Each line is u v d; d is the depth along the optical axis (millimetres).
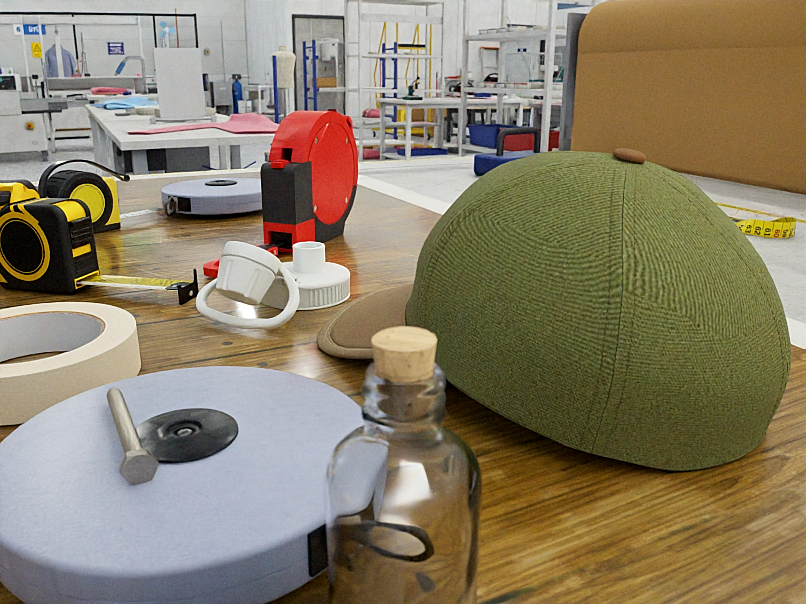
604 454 283
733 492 272
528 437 316
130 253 636
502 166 358
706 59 1137
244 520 207
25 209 496
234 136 2595
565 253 281
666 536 246
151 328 448
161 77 3295
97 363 339
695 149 1189
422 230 735
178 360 398
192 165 3460
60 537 198
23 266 514
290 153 658
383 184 1063
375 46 13448
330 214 682
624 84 1320
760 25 1035
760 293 287
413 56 7124
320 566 214
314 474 232
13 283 521
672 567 230
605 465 293
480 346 299
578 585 223
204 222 770
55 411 273
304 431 258
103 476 226
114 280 524
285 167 613
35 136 8428
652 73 1250
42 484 222
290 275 457
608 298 269
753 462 294
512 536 247
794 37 988
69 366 327
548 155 338
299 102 16217
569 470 289
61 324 402
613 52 1333
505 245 297
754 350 277
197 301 462
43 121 8564
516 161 355
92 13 13568
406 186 1046
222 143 2565
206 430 251
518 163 345
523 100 6959
